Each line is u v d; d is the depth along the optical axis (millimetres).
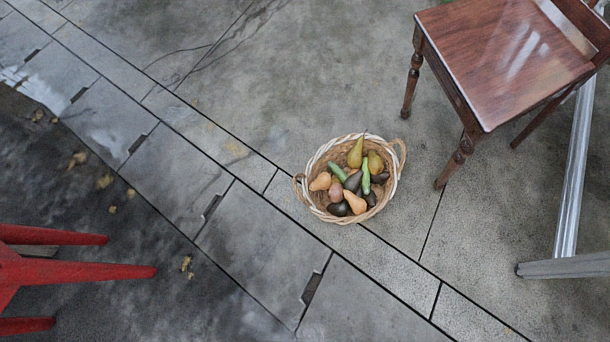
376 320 818
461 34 667
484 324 801
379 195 978
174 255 923
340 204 887
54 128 1171
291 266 893
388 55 1261
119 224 977
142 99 1221
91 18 1472
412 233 920
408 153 1046
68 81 1284
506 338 784
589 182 967
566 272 637
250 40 1342
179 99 1210
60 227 981
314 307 840
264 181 1024
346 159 998
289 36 1342
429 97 1152
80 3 1534
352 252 903
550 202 943
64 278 639
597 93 1125
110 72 1295
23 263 562
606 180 967
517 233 905
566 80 596
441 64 643
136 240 950
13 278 547
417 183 994
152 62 1310
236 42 1341
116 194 1027
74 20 1473
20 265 553
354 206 845
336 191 850
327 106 1155
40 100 1242
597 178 972
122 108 1200
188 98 1206
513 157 1020
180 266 907
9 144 1146
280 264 897
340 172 936
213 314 843
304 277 877
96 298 876
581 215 920
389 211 955
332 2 1434
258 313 839
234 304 853
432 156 1037
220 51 1320
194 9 1462
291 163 1050
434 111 1121
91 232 969
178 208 993
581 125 812
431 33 673
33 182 1064
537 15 684
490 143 1049
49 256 928
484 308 822
